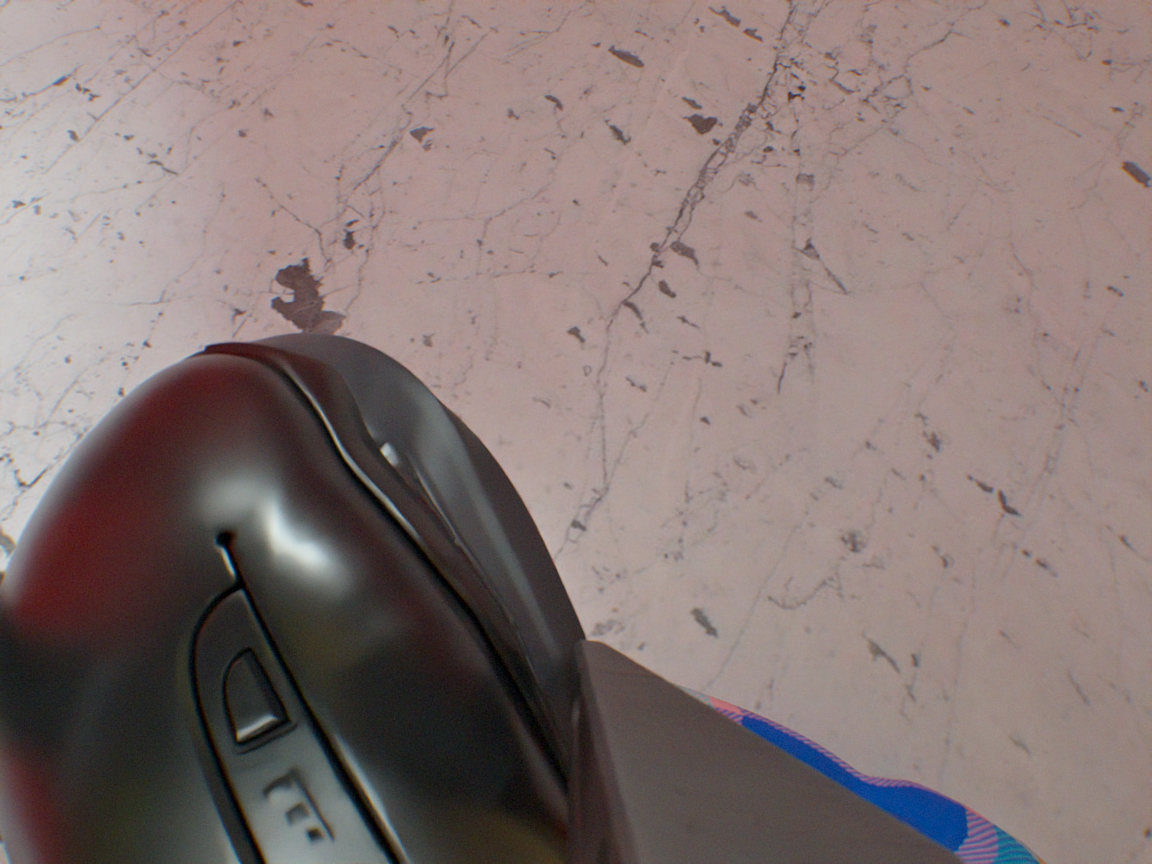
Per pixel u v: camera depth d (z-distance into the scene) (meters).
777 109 0.305
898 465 0.223
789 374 0.239
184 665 0.075
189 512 0.077
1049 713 0.188
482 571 0.105
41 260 0.260
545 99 0.307
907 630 0.198
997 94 0.311
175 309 0.250
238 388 0.087
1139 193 0.283
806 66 0.320
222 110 0.301
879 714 0.188
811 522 0.214
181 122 0.297
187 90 0.307
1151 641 0.197
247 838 0.078
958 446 0.227
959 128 0.300
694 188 0.281
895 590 0.204
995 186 0.284
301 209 0.274
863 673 0.193
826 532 0.212
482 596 0.095
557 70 0.316
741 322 0.250
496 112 0.302
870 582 0.205
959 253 0.266
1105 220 0.275
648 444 0.226
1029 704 0.189
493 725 0.089
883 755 0.183
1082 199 0.281
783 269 0.262
